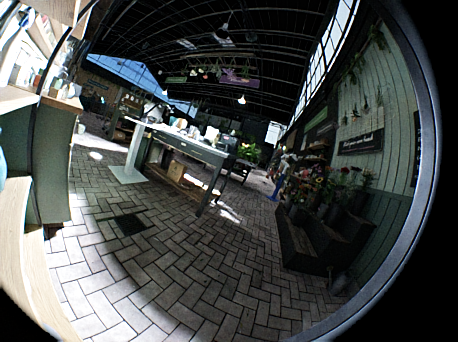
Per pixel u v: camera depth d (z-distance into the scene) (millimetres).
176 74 12601
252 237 1106
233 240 1020
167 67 12144
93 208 750
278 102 7962
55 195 354
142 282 346
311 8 1385
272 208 2181
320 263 361
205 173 3755
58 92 343
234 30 4554
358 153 753
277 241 1014
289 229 958
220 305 269
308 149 3048
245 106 11565
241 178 4683
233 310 224
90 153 1709
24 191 135
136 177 1787
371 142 518
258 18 3145
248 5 2580
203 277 502
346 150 1071
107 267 338
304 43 3319
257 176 6527
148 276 407
